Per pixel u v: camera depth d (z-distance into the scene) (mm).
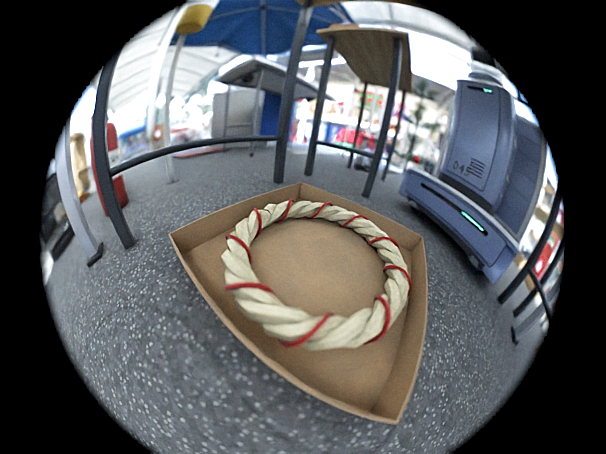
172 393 54
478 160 190
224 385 86
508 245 128
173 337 106
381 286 213
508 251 127
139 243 195
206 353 108
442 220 371
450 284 227
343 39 231
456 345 115
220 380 89
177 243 186
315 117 496
